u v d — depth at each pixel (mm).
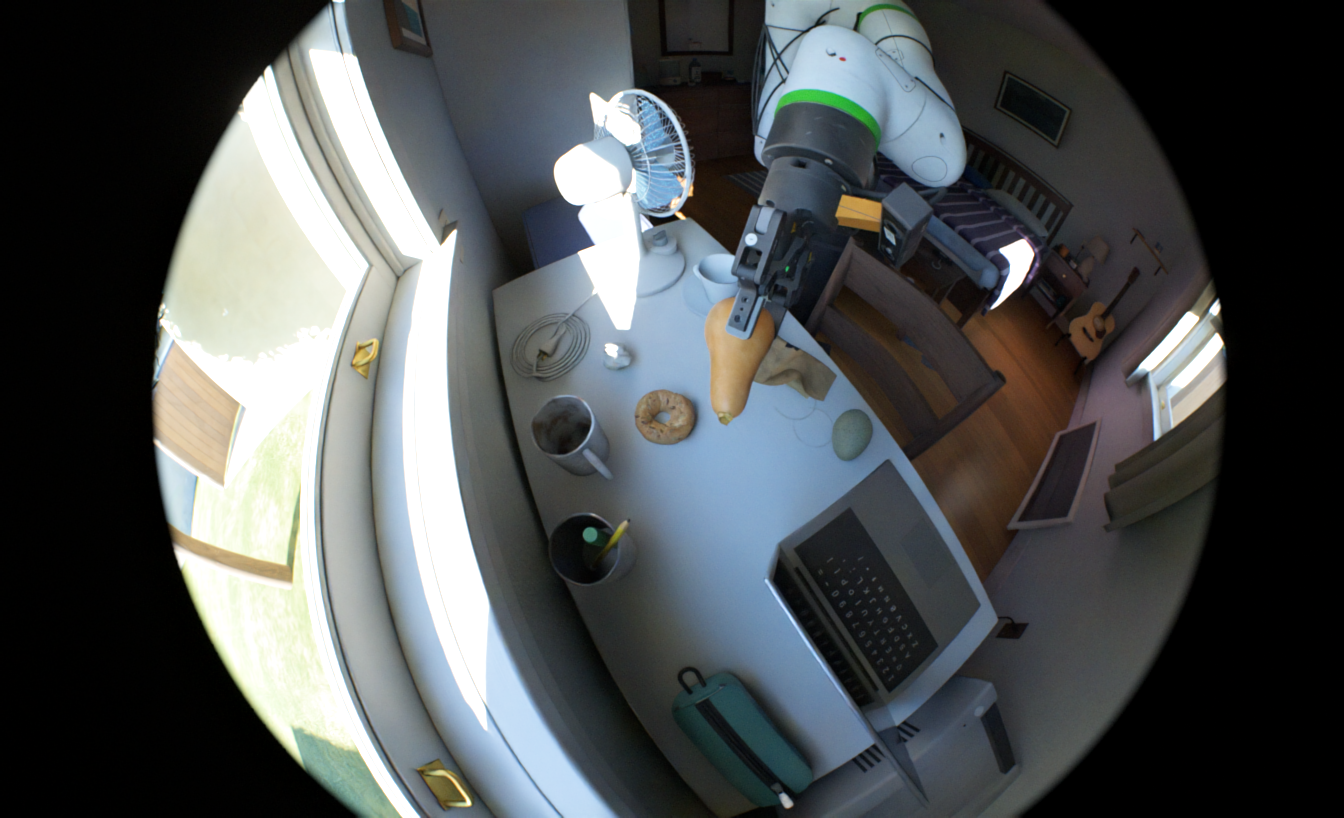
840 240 726
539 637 254
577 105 803
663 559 383
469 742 102
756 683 296
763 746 212
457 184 604
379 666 101
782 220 205
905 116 186
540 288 640
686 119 2030
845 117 177
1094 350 1187
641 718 272
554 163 959
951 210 1269
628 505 419
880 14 188
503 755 102
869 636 305
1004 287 1156
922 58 188
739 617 343
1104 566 302
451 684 127
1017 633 464
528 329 576
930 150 209
